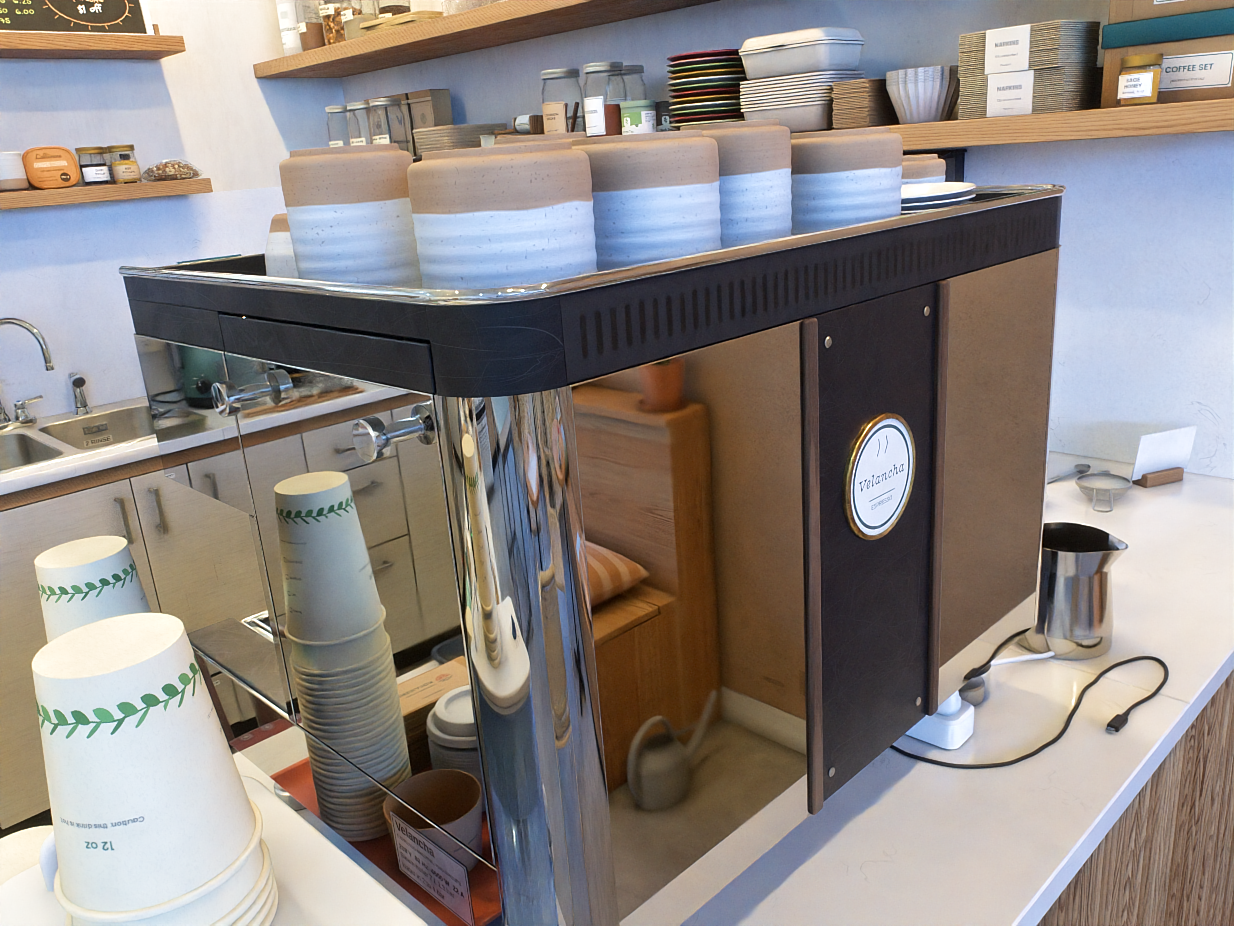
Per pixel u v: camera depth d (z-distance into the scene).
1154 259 1.667
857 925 0.790
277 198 3.172
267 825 0.550
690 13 2.215
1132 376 1.741
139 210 2.891
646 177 0.575
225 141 3.041
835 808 0.929
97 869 0.423
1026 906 0.796
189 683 0.436
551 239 0.514
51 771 0.422
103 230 2.833
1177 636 1.186
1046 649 1.159
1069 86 1.460
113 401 2.929
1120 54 1.434
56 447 2.453
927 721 1.008
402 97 2.838
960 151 1.825
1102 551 1.115
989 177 1.827
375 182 0.607
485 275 0.511
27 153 2.562
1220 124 1.304
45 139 2.705
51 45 2.506
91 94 2.765
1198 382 1.669
